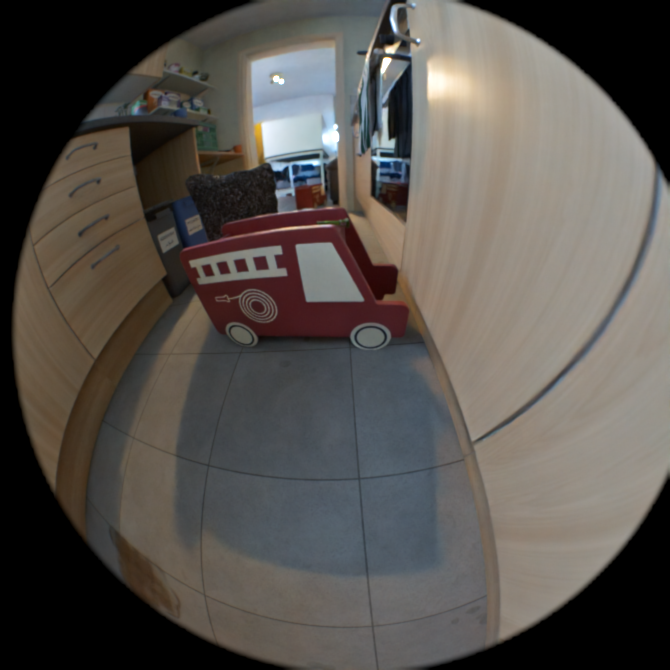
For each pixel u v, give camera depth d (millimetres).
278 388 414
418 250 335
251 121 1094
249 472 277
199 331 553
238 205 532
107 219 233
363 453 316
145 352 476
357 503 250
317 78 1731
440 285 266
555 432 80
